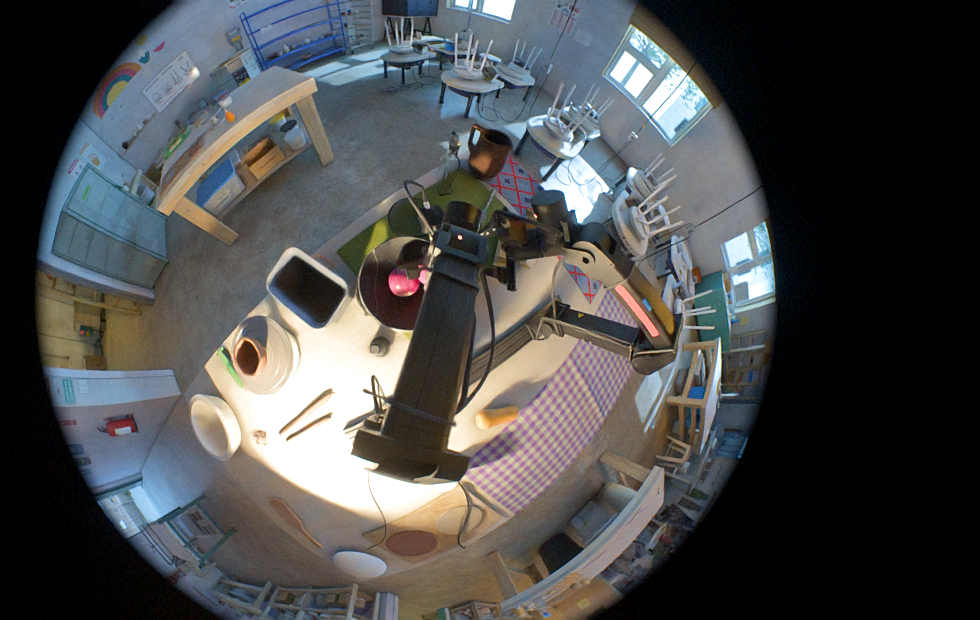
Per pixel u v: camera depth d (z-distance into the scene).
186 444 1.068
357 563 0.332
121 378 0.524
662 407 1.132
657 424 1.086
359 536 0.425
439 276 0.210
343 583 0.750
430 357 0.165
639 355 0.215
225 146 0.797
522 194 0.677
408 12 1.615
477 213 0.307
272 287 0.469
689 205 1.012
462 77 1.435
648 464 0.943
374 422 0.174
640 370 0.217
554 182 1.650
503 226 0.295
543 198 0.272
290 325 0.580
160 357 1.250
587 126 1.306
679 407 0.859
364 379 0.554
